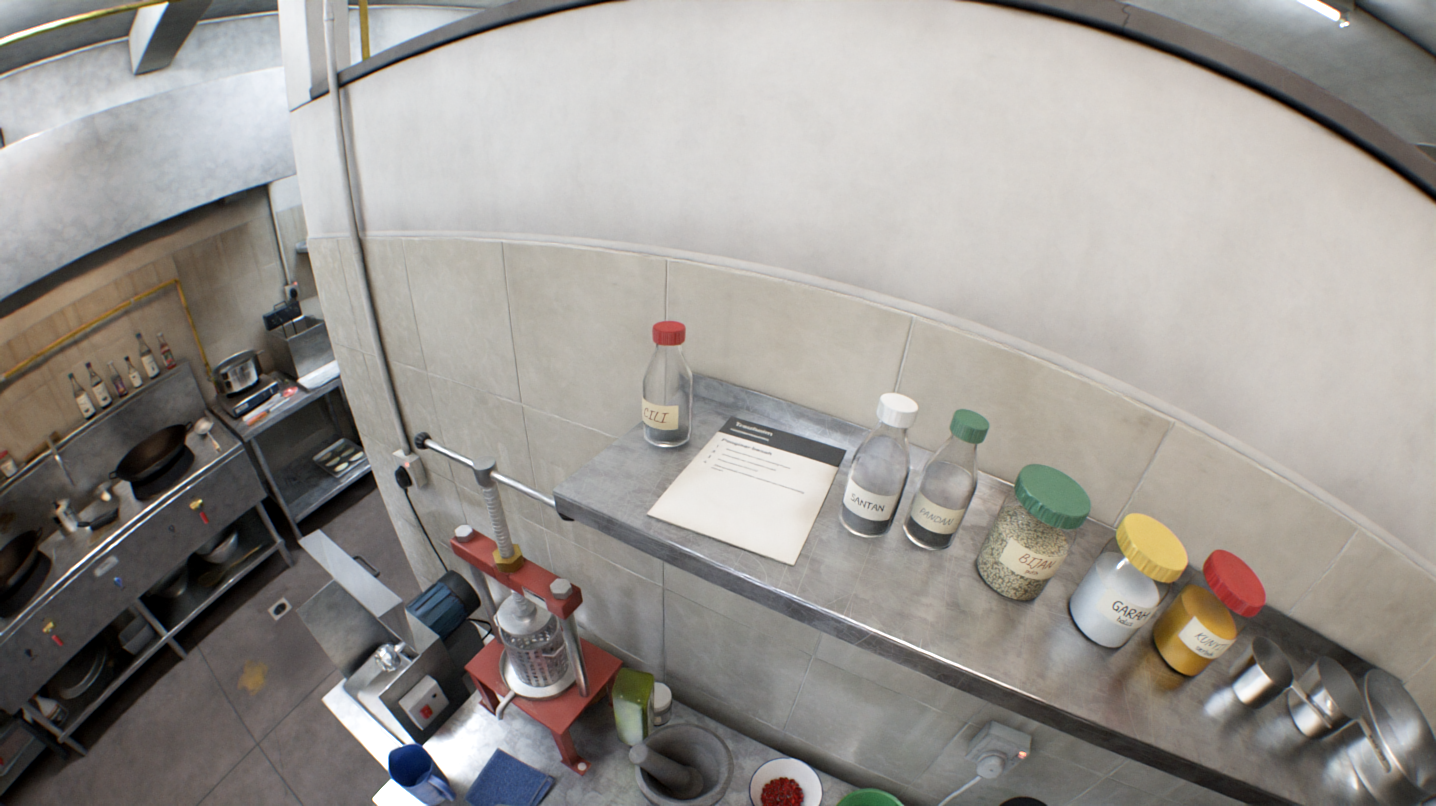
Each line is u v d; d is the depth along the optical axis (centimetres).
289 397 226.4
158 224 152.4
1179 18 96.3
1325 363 26.6
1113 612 38.6
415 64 56.6
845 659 86.7
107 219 91.8
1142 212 31.7
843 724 98.2
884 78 36.6
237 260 203.4
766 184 49.5
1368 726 25.7
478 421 101.3
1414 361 19.2
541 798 100.6
